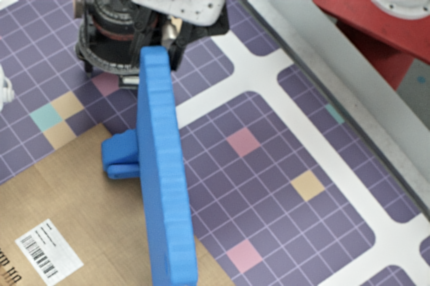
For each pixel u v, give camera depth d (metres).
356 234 1.005
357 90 1.072
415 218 1.012
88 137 1.042
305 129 1.052
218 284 0.980
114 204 1.012
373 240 1.003
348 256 0.996
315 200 1.019
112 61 0.960
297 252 0.997
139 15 0.813
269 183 1.027
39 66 1.081
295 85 1.073
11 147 1.042
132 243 0.996
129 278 0.982
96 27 0.932
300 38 1.082
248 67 1.082
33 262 0.988
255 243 1.001
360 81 1.077
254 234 1.005
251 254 0.996
